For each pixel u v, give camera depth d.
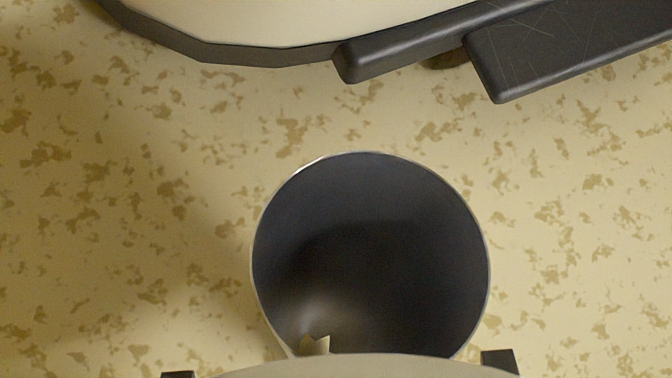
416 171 0.206
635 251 0.259
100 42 0.260
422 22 0.252
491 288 0.253
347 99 0.263
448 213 0.207
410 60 0.255
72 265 0.244
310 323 0.240
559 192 0.261
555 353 0.250
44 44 0.259
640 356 0.252
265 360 0.242
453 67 0.268
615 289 0.256
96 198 0.249
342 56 0.250
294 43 0.246
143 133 0.255
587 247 0.258
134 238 0.247
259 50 0.246
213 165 0.254
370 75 0.253
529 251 0.256
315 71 0.264
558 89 0.269
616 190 0.263
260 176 0.255
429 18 0.252
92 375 0.237
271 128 0.258
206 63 0.261
